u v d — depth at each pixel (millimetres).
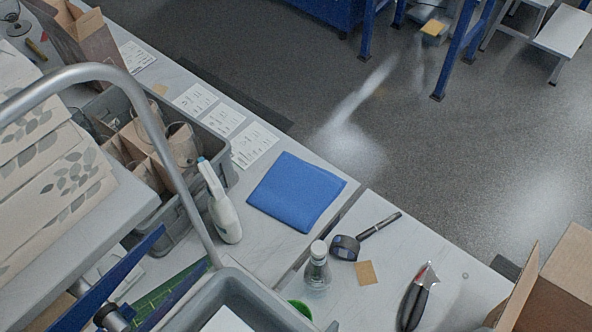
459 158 2336
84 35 1198
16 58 405
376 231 1130
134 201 571
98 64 235
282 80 2661
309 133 2441
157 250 1085
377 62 2732
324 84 2638
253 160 1264
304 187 1207
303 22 2946
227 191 1194
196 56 2785
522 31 2867
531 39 2499
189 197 375
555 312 845
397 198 2211
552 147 2365
